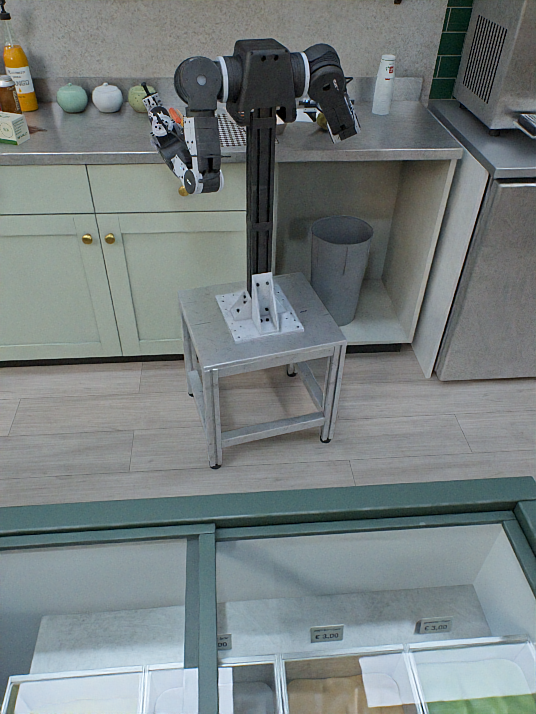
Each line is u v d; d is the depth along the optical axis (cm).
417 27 197.4
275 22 192.7
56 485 184.7
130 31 190.8
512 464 195.3
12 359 216.5
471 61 191.0
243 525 79.5
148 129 182.9
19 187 173.0
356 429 206.1
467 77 194.4
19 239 185.1
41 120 187.2
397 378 227.6
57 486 184.4
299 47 198.3
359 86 207.0
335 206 237.8
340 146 175.0
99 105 191.5
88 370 227.4
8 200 175.4
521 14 160.0
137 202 179.3
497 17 172.9
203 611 68.7
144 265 195.4
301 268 256.5
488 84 179.9
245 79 127.6
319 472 190.9
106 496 181.9
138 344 217.0
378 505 80.0
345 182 231.1
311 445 199.9
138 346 217.6
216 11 189.1
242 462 193.5
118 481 186.4
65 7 184.8
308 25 194.1
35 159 166.8
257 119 136.8
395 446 200.4
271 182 148.6
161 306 207.3
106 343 215.3
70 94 188.6
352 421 209.1
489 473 192.1
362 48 200.3
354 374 228.9
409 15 194.8
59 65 195.6
